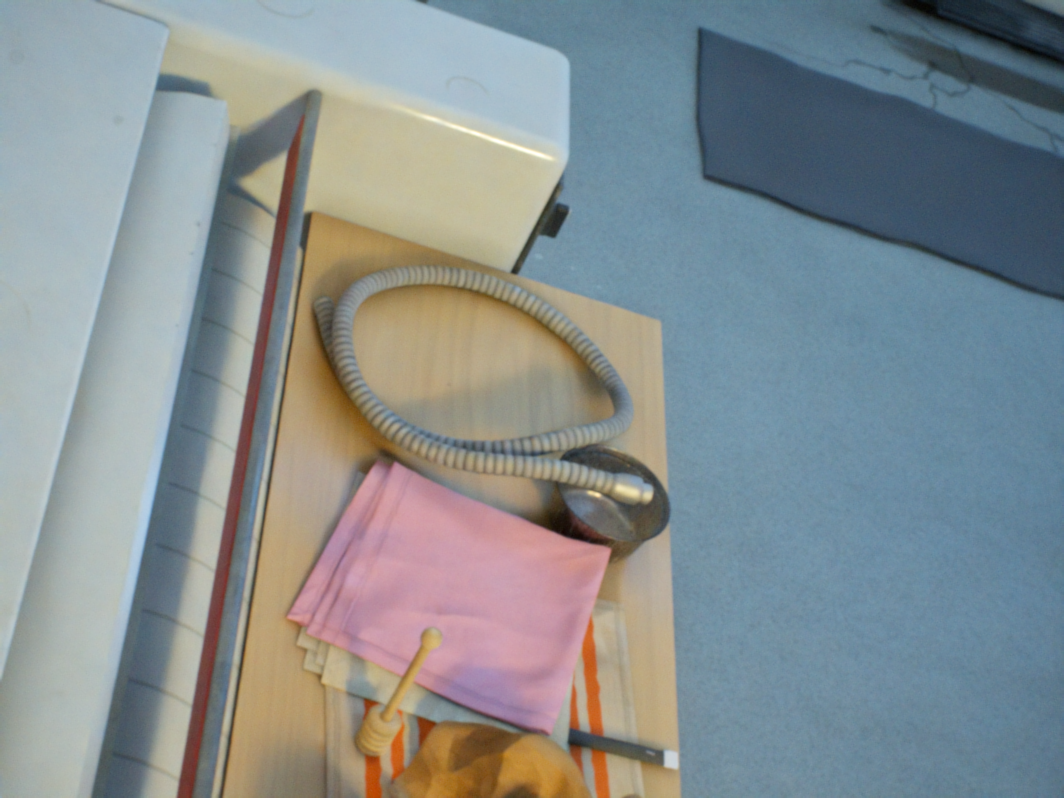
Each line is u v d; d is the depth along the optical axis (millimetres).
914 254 3555
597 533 1340
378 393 1408
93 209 1251
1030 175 3884
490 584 1310
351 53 1465
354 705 1214
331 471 1341
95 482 1135
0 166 1246
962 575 3010
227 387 1325
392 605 1267
